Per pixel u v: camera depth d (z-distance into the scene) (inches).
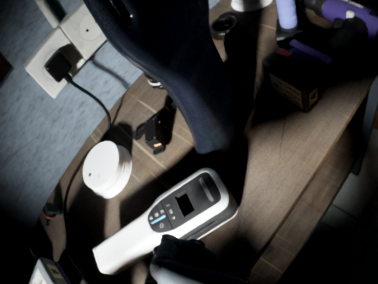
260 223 14.27
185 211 12.81
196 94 11.99
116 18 6.98
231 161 16.07
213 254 7.19
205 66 12.24
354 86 17.48
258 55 19.90
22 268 12.56
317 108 17.06
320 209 34.09
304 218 33.84
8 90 11.29
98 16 6.47
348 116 16.52
